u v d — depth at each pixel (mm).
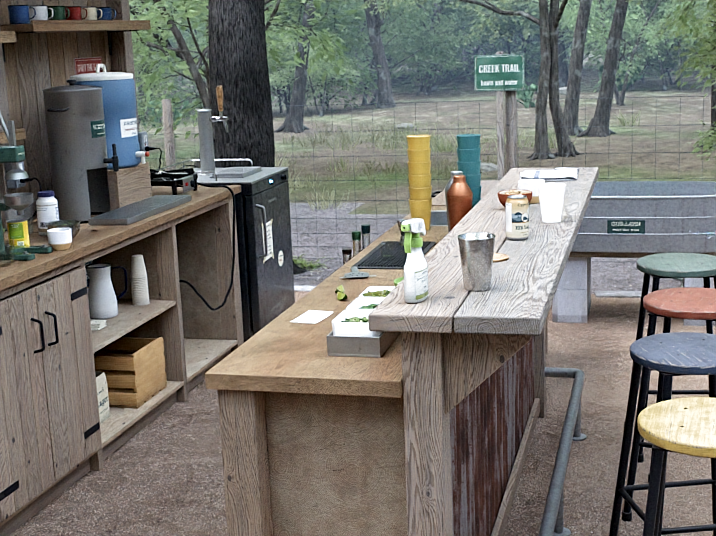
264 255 5976
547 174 4335
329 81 22787
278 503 2673
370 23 23054
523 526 3769
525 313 2331
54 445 4039
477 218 3519
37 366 3920
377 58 23226
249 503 2612
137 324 4740
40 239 4406
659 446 2499
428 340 2415
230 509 2629
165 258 5084
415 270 2435
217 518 3932
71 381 4151
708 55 9806
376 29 22966
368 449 2584
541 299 2444
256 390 2524
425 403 2448
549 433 4617
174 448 4624
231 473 2608
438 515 2496
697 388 5103
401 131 18360
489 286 2551
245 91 7567
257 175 6118
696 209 5932
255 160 7650
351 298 3211
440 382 2429
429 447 2467
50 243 4139
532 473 4212
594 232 6085
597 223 6069
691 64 9614
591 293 6985
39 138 5068
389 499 2597
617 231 6046
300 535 2676
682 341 3209
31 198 4019
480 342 2413
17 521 3914
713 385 3301
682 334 3280
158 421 4960
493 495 3587
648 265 4225
